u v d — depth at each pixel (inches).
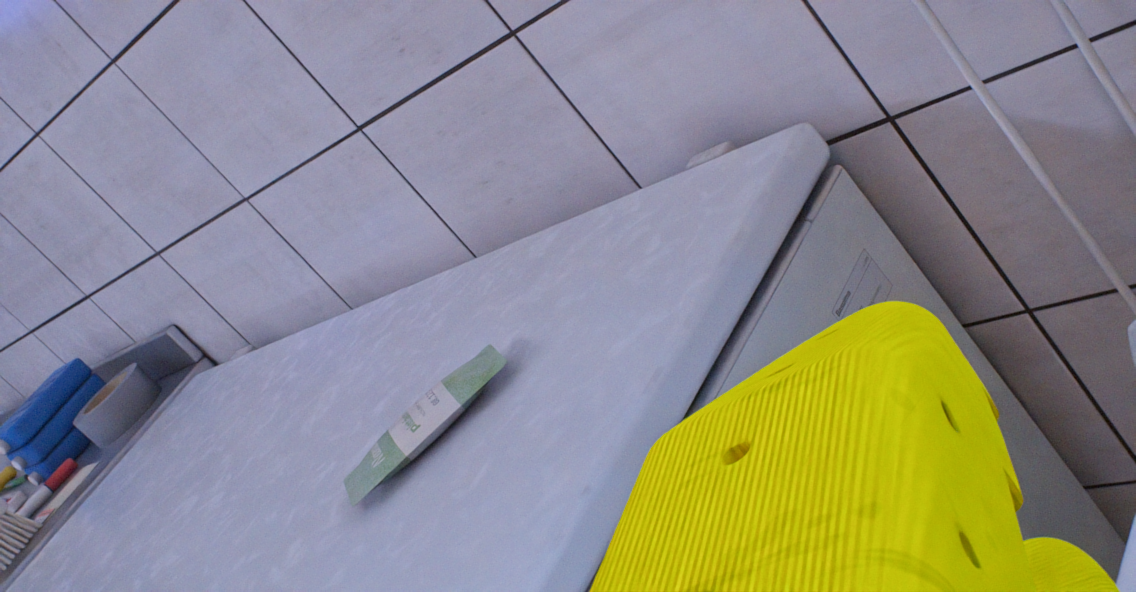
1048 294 39.62
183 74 53.12
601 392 32.11
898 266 38.06
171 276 65.94
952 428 2.26
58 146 62.15
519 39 42.79
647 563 2.08
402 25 44.90
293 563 37.55
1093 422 42.48
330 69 48.42
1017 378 42.72
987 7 33.88
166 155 58.10
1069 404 42.43
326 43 47.49
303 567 36.78
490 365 37.18
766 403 2.30
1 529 63.78
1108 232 37.00
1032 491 40.07
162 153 58.14
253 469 47.50
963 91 36.08
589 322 36.13
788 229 35.18
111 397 68.35
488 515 31.18
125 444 66.65
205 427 57.46
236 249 60.96
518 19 42.10
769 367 2.80
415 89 46.94
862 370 2.21
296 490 42.35
